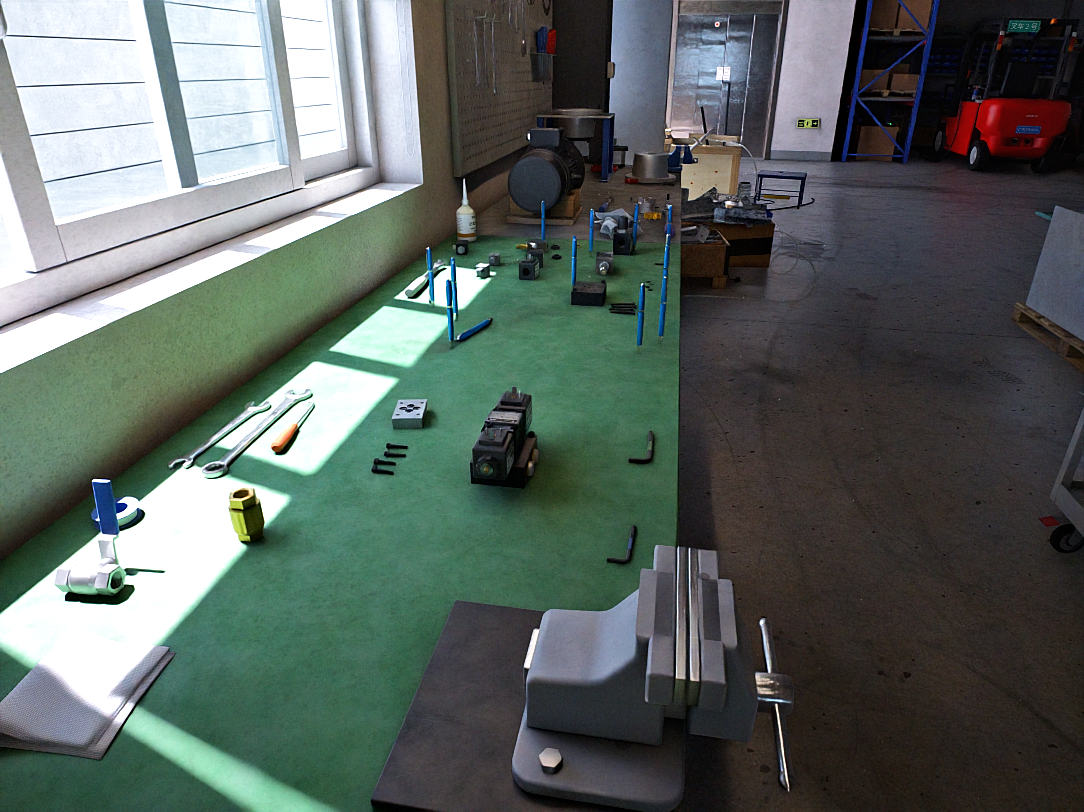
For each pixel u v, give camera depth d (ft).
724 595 1.713
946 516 7.537
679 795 1.622
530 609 2.250
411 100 6.318
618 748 1.731
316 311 4.787
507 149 9.504
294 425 3.372
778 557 6.902
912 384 10.737
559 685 1.692
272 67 4.812
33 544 2.573
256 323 4.084
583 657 1.748
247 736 1.836
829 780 4.708
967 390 10.536
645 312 5.085
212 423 3.472
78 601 2.298
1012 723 5.110
